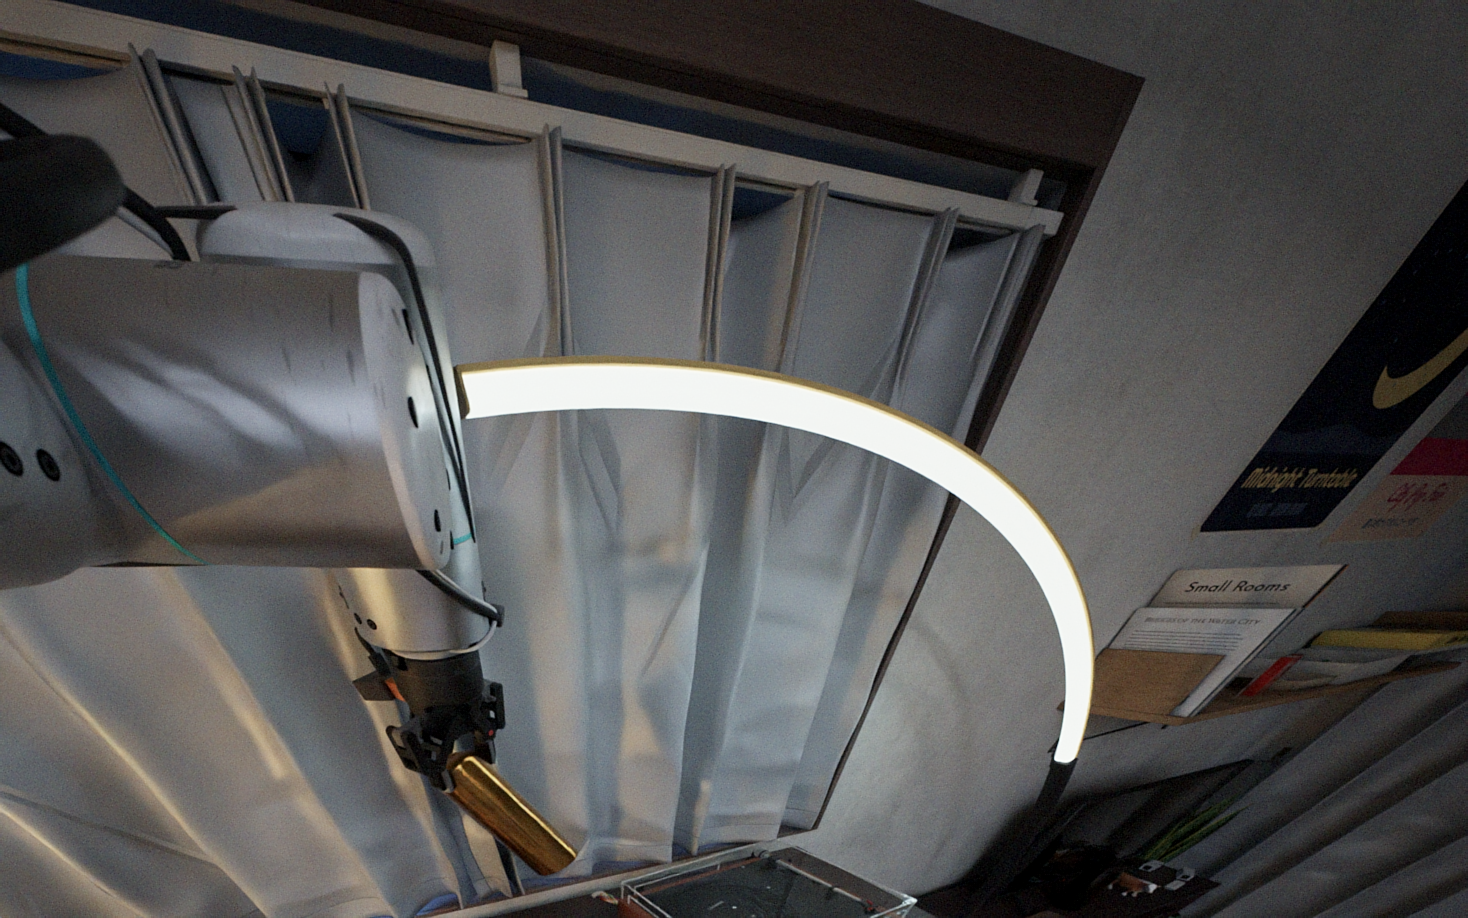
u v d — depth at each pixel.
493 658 0.615
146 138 0.304
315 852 0.722
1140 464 0.702
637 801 0.850
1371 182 0.539
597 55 0.329
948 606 0.773
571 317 0.407
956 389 0.557
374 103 0.318
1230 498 0.806
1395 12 0.445
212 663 0.522
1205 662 0.873
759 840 1.011
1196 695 0.903
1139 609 0.924
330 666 0.565
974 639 0.846
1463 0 0.455
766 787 0.911
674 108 0.369
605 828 0.916
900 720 0.937
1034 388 0.577
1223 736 1.516
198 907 0.706
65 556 0.158
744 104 0.369
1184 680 0.903
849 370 0.511
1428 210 0.581
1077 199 0.464
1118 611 0.920
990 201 0.450
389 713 0.585
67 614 0.442
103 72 0.321
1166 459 0.711
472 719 0.443
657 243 0.404
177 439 0.171
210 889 0.714
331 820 0.647
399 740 0.404
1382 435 0.818
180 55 0.286
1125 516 0.762
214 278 0.154
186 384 0.161
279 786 0.641
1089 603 0.877
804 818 1.042
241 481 0.182
